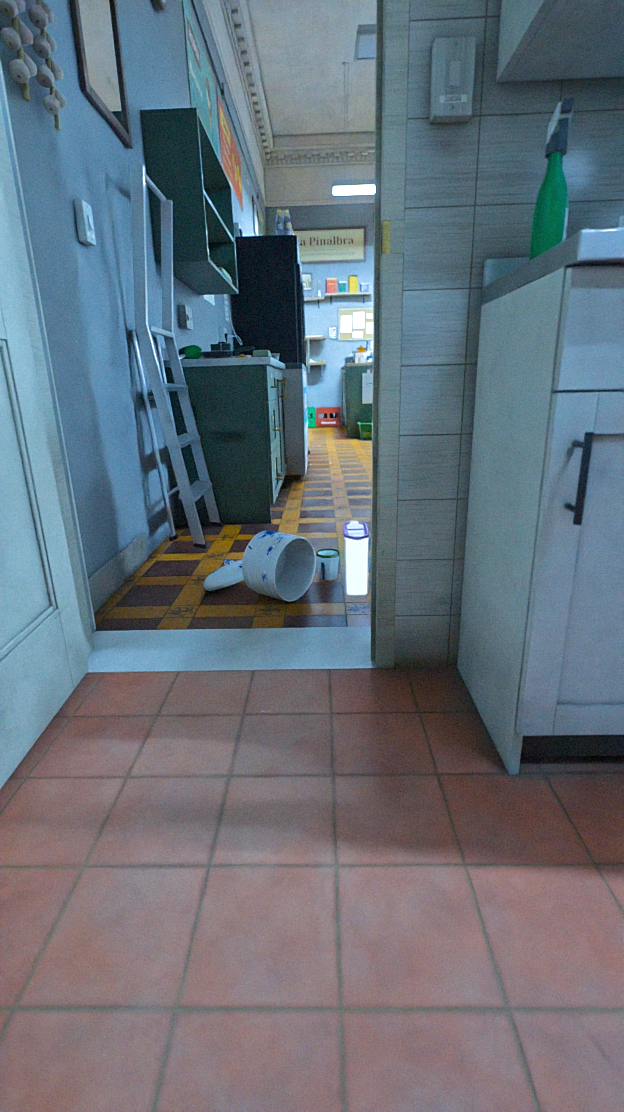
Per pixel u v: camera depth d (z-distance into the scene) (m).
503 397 0.994
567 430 0.789
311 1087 0.568
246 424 2.719
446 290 1.113
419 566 1.305
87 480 1.785
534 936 0.715
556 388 0.775
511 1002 0.640
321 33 5.544
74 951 0.713
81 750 1.110
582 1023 0.617
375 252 1.131
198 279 3.017
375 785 0.990
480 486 1.150
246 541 2.558
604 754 1.048
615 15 0.823
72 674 1.308
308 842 0.872
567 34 0.865
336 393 9.064
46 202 1.552
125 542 2.117
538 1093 0.558
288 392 3.852
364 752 1.079
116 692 1.318
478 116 1.018
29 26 1.479
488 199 1.061
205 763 1.061
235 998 0.653
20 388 1.107
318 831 0.892
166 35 2.865
